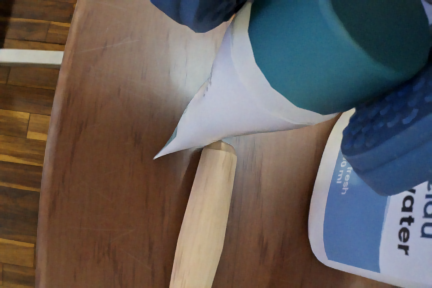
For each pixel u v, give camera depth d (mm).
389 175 50
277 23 53
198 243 133
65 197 137
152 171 149
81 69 143
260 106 69
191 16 54
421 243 97
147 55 153
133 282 142
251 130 79
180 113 155
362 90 51
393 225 111
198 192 139
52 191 136
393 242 109
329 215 148
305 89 56
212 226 136
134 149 147
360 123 62
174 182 151
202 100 85
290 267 164
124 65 149
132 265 142
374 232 119
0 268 855
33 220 902
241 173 161
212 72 77
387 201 116
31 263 886
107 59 147
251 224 160
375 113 59
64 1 978
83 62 144
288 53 53
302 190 169
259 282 158
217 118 81
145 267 144
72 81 142
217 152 142
